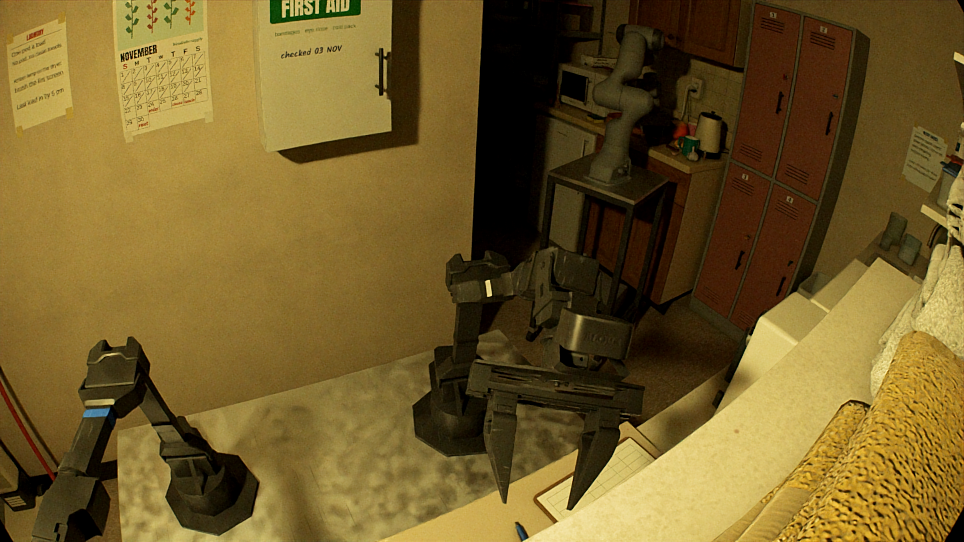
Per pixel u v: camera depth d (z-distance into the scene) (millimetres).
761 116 2000
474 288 682
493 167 4077
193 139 1170
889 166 1661
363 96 1246
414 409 1048
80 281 1118
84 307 1155
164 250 1258
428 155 1613
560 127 2911
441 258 1849
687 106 2707
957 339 142
